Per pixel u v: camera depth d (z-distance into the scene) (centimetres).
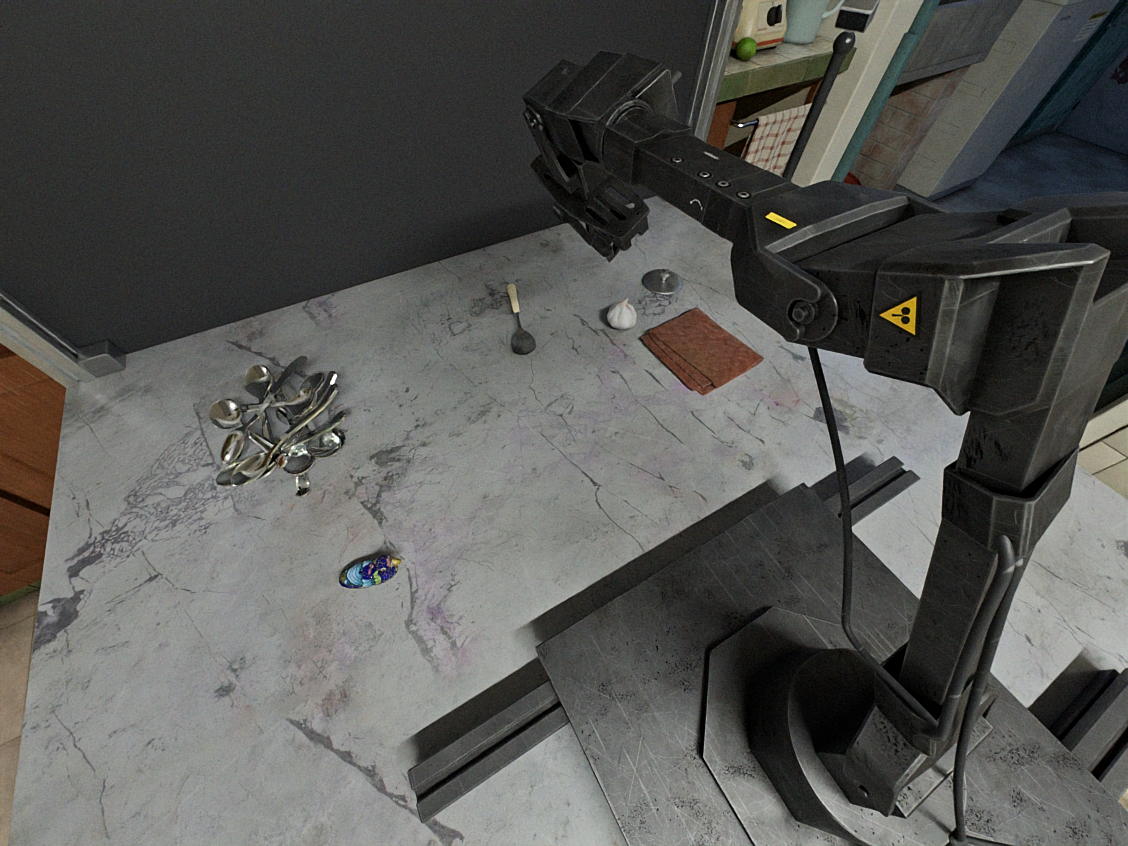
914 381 14.9
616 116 28.6
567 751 41.5
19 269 57.3
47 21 44.8
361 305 78.7
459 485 57.8
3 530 95.5
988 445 16.1
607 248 48.5
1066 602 50.0
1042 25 177.5
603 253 48.2
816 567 47.4
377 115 64.4
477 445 61.5
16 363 74.8
